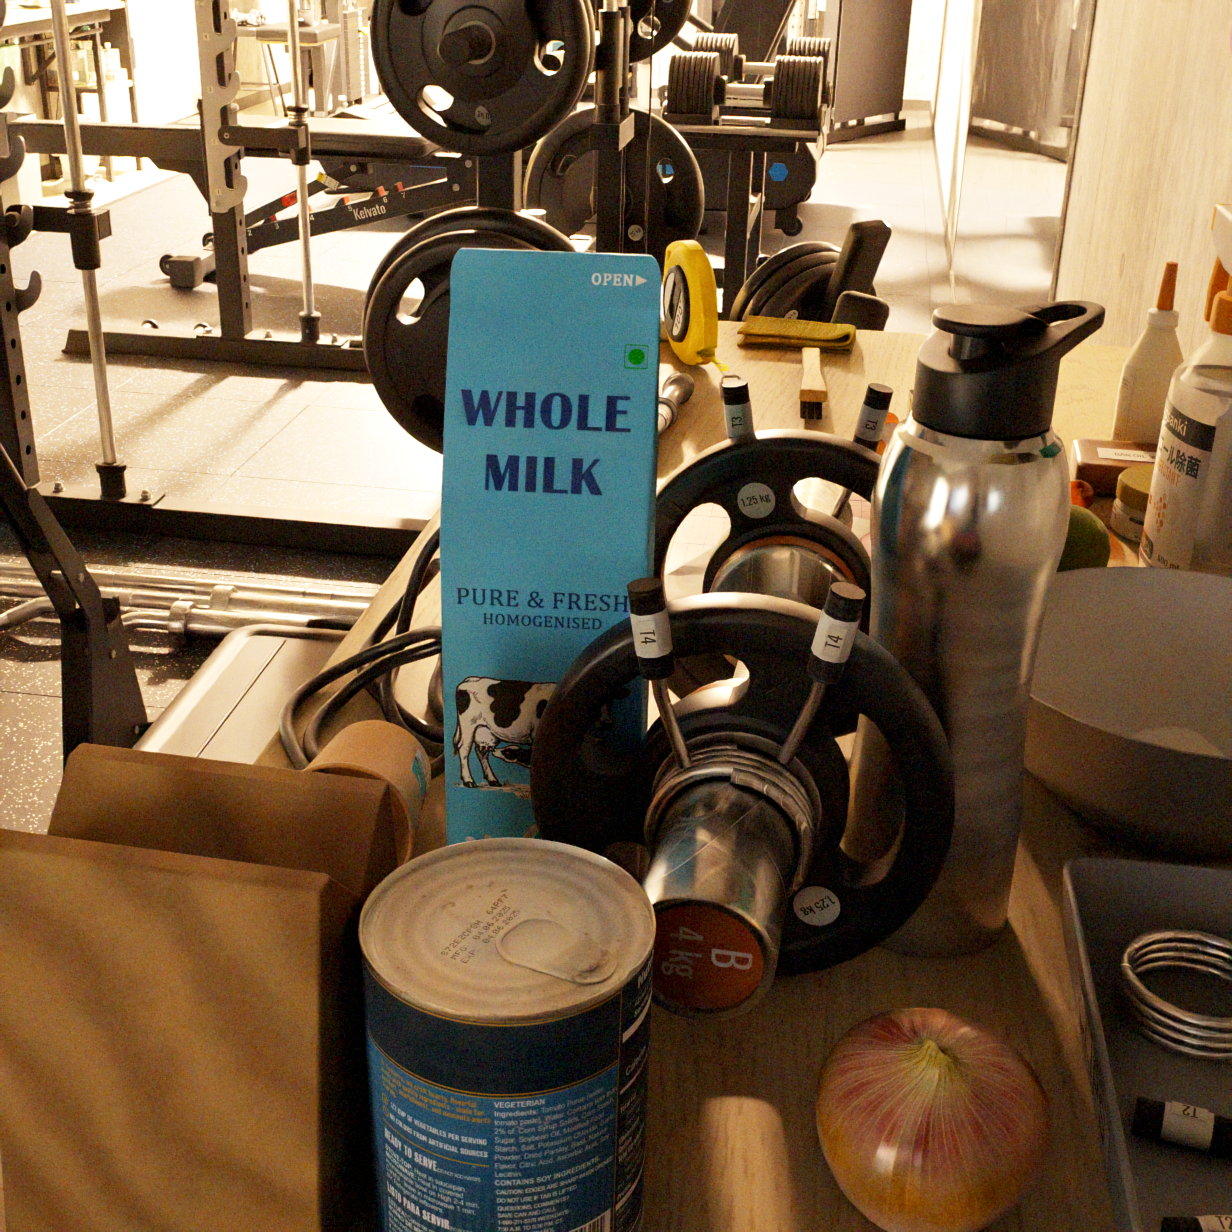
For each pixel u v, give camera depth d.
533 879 0.497
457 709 0.637
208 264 4.973
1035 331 0.574
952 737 0.605
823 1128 0.512
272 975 0.456
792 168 5.547
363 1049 0.502
